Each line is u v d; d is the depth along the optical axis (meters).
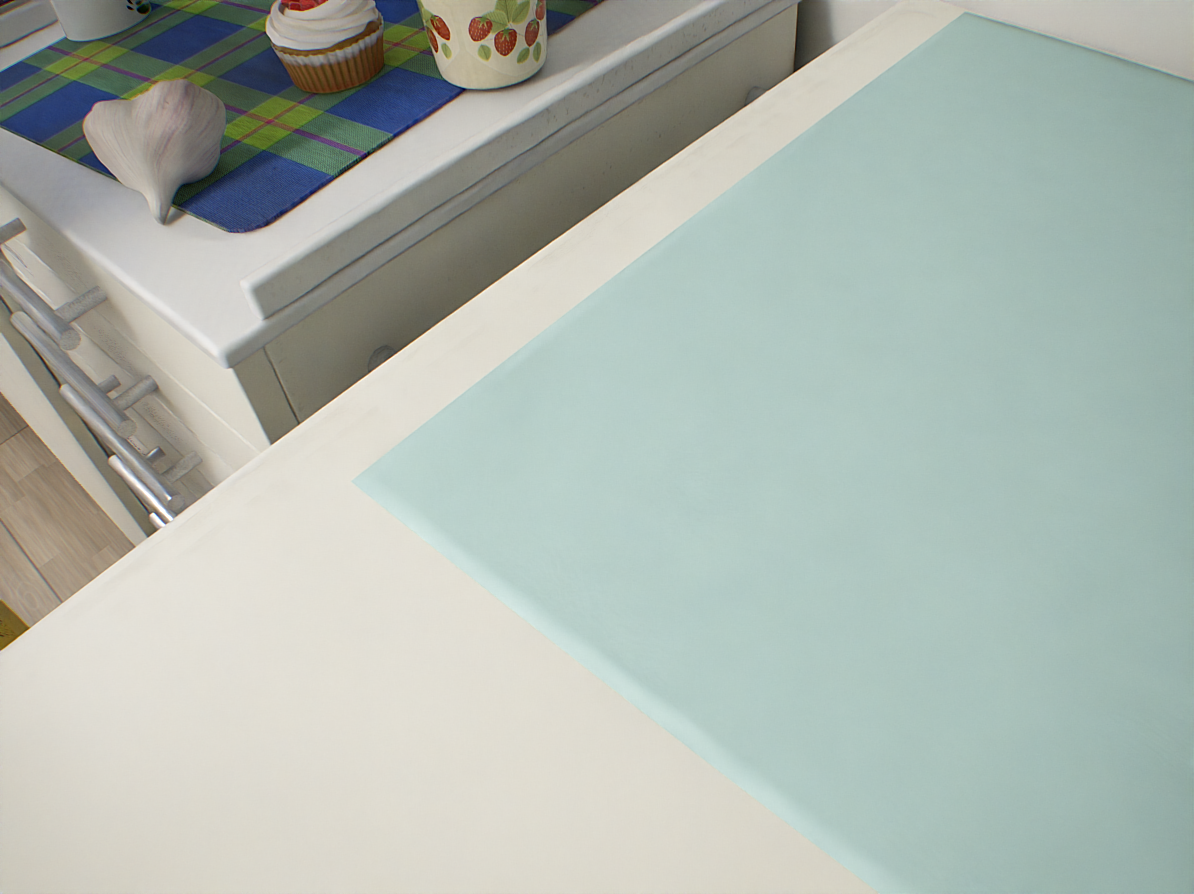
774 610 0.272
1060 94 0.451
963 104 0.449
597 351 0.350
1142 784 0.228
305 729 0.258
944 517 0.288
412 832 0.237
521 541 0.295
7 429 1.618
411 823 0.239
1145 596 0.264
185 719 0.263
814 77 0.477
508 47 0.488
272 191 0.459
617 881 0.225
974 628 0.262
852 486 0.299
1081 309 0.346
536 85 0.514
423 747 0.253
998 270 0.364
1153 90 0.450
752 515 0.295
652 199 0.414
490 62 0.492
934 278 0.364
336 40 0.501
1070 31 0.504
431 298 0.471
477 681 0.265
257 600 0.289
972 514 0.288
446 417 0.334
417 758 0.251
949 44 0.492
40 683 0.274
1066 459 0.300
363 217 0.408
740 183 0.416
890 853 0.224
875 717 0.248
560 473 0.313
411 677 0.267
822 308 0.357
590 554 0.290
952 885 0.217
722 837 0.231
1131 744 0.236
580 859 0.230
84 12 0.601
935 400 0.321
